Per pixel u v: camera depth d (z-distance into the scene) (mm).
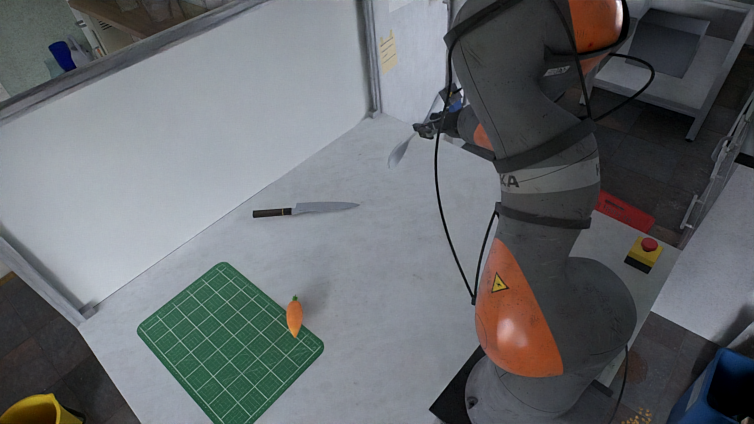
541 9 526
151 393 1047
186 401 1029
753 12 2193
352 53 1547
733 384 1476
